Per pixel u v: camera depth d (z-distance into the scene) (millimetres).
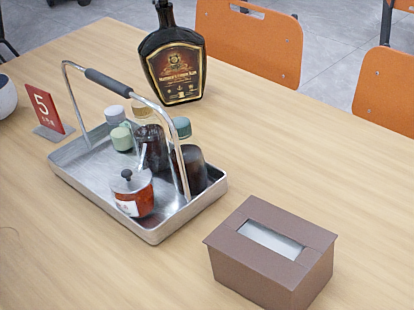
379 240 733
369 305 651
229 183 833
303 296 617
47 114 924
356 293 666
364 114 1130
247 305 656
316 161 869
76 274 699
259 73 1285
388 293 664
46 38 2986
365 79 1094
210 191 777
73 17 3203
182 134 731
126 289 679
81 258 721
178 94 989
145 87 1067
